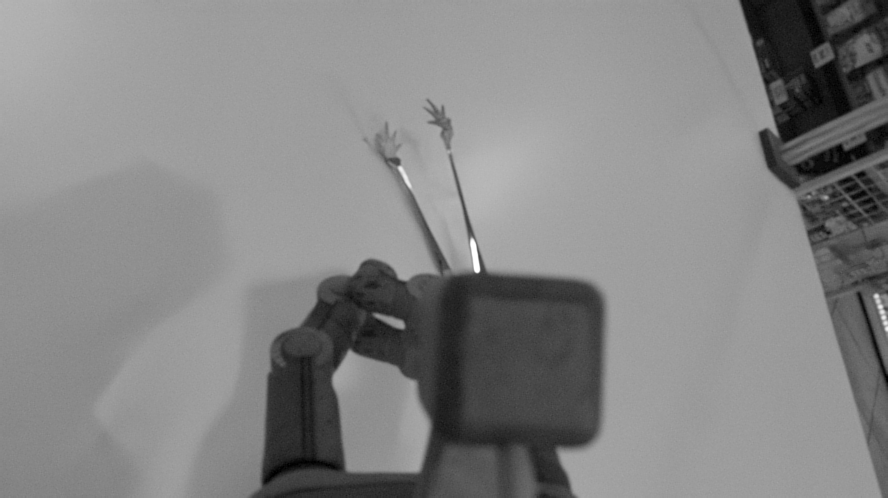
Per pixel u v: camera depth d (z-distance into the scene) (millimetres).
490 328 61
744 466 431
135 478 188
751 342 516
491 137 381
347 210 283
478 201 349
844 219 1804
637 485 346
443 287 63
